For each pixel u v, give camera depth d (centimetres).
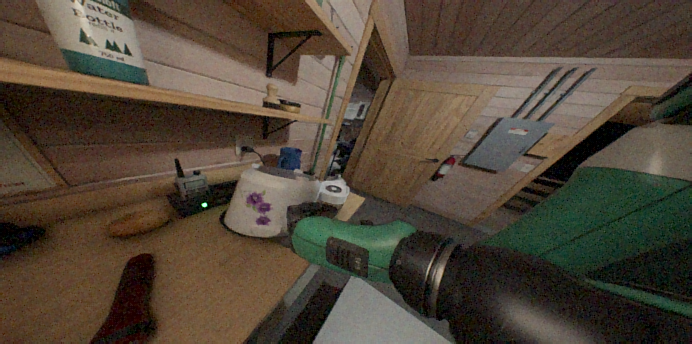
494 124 152.4
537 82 132.0
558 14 87.9
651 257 121.7
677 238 15.2
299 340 68.7
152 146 38.0
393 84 164.4
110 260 26.3
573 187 19.9
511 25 101.9
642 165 15.3
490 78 144.5
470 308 6.5
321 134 93.3
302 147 90.5
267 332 63.8
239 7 35.8
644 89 109.1
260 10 35.3
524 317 5.5
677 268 110.2
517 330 5.4
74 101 27.0
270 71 51.0
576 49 111.2
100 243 28.6
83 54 19.4
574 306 5.3
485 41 122.1
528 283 6.2
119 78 22.0
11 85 22.5
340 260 12.7
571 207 19.5
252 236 29.7
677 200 14.0
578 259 19.5
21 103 23.6
